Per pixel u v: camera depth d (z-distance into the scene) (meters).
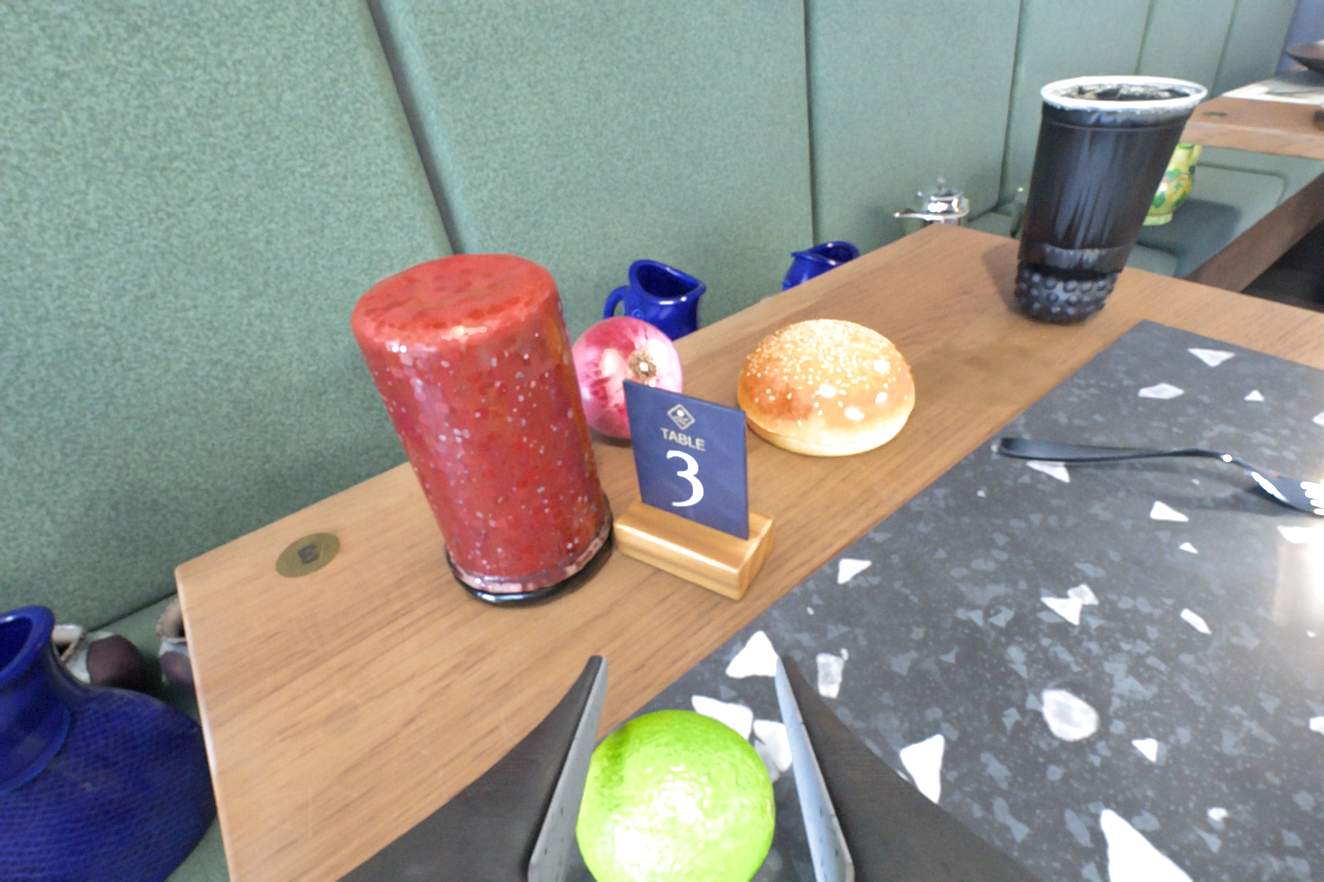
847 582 0.296
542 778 0.104
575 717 0.125
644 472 0.306
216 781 0.246
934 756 0.230
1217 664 0.250
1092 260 0.429
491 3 0.688
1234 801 0.212
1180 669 0.250
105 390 0.601
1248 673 0.247
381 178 0.681
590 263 0.871
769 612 0.285
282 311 0.667
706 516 0.300
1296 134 0.830
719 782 0.179
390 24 0.649
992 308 0.505
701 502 0.296
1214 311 0.476
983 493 0.336
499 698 0.265
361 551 0.339
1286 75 1.105
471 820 0.092
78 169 0.540
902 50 1.102
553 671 0.273
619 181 0.856
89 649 0.562
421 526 0.352
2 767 0.380
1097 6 1.440
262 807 0.236
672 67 0.846
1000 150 1.399
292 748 0.254
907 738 0.236
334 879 0.215
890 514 0.329
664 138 0.875
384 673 0.278
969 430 0.384
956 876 0.081
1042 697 0.245
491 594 0.295
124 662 0.569
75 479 0.610
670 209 0.921
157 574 0.680
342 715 0.264
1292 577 0.280
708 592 0.301
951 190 1.095
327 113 0.633
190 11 0.548
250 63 0.584
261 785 0.243
